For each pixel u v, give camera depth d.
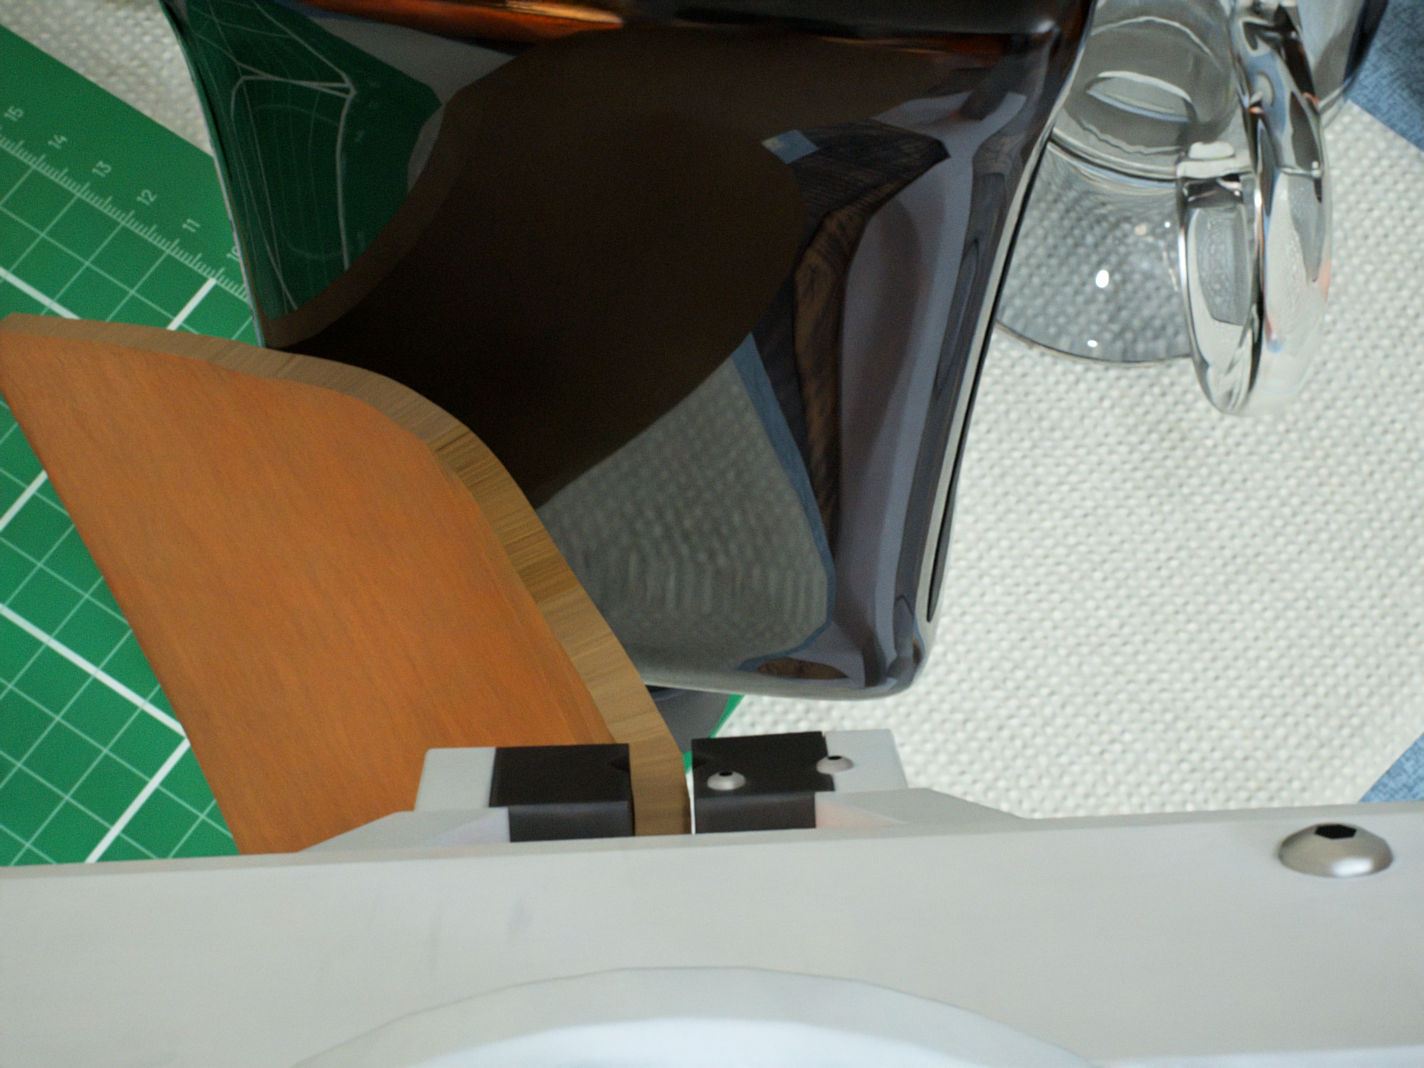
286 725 0.409
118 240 0.568
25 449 0.551
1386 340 0.570
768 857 0.177
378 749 0.395
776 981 0.125
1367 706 0.542
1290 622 0.547
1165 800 0.534
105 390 0.385
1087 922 0.166
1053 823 0.182
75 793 0.527
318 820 0.418
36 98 0.579
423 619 0.360
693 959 0.163
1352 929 0.163
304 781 0.414
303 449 0.354
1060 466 0.559
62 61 0.586
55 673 0.535
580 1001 0.123
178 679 0.422
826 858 0.176
